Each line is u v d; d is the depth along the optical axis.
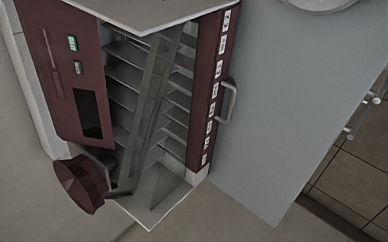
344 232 1.568
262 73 0.475
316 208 1.663
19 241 0.850
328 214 1.642
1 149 0.642
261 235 1.502
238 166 0.628
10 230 0.797
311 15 0.382
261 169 0.586
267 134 0.531
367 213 1.517
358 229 1.594
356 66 0.377
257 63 0.471
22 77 0.561
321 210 1.657
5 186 0.705
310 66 0.417
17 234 0.828
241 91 0.521
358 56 0.370
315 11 0.347
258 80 0.486
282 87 0.463
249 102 0.522
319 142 0.469
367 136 1.318
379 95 0.456
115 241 1.384
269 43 0.441
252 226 1.534
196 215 1.541
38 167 0.756
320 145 0.470
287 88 0.458
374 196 1.443
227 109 0.566
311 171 0.507
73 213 0.993
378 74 0.366
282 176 0.558
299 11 0.358
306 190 1.711
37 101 0.593
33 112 0.629
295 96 0.456
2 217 0.750
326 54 0.394
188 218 1.522
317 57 0.404
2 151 0.647
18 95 0.607
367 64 0.368
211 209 1.580
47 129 0.651
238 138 0.585
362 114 0.559
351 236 1.556
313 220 1.609
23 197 0.771
